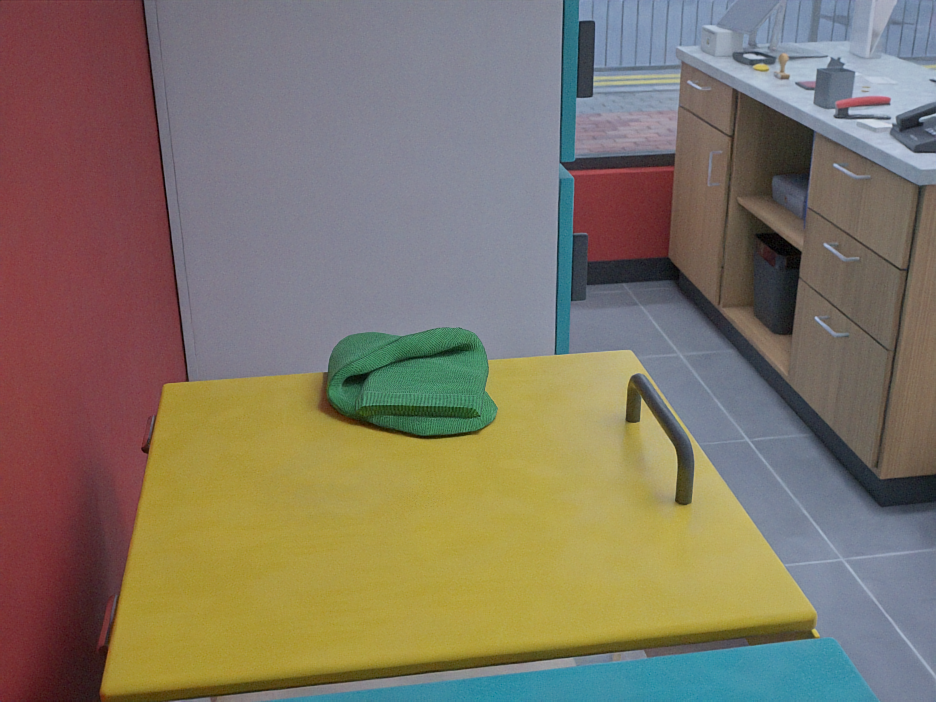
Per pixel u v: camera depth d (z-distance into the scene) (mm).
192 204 1304
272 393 768
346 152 1308
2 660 527
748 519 620
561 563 583
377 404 715
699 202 4018
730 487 3064
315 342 1396
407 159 1322
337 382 741
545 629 534
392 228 1353
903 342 2747
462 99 1304
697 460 680
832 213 3015
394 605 552
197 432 717
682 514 625
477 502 638
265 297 1363
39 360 642
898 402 2815
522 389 770
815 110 3113
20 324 605
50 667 616
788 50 3966
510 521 620
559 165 1435
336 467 676
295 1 1233
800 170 3772
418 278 1384
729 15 3944
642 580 569
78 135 804
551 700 490
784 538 2836
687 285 4359
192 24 1226
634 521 619
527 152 1342
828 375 3107
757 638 606
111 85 967
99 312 839
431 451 693
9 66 619
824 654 516
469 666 523
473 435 711
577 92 1344
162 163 1296
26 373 611
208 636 531
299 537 607
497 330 1428
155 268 1172
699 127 3964
